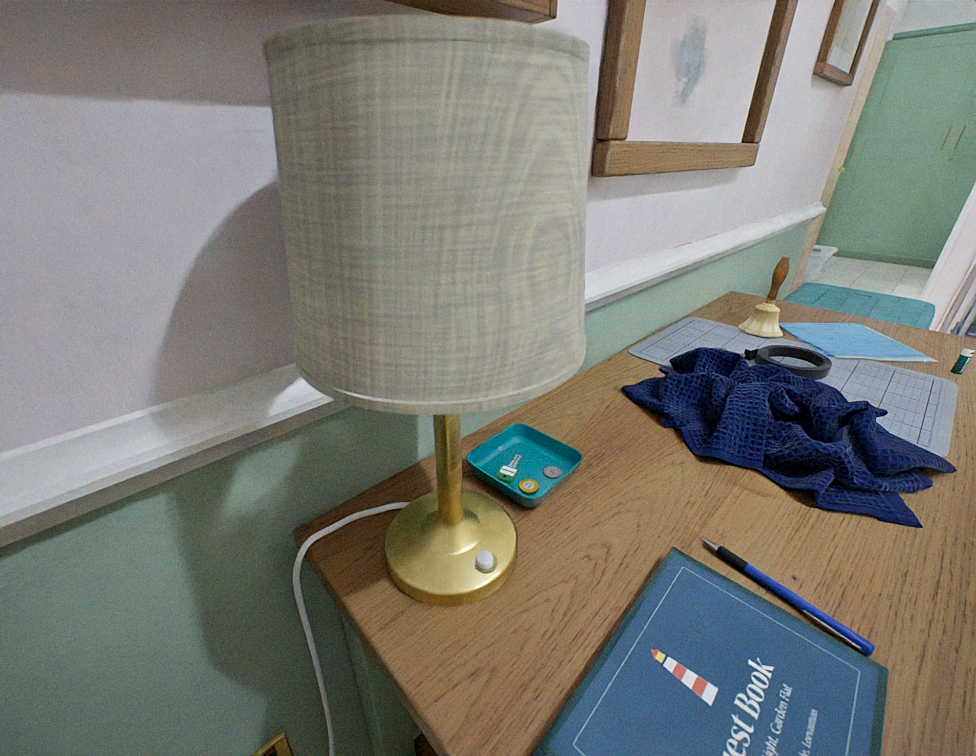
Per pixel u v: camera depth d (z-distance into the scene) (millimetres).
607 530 447
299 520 457
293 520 452
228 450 369
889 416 629
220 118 297
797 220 1358
